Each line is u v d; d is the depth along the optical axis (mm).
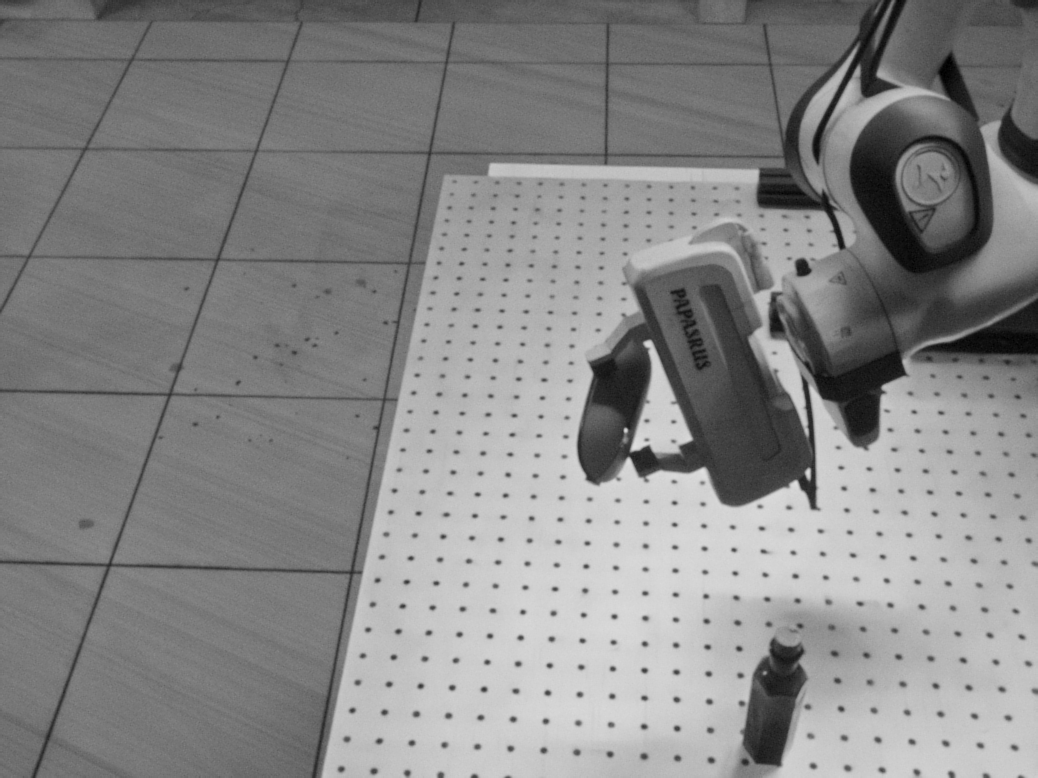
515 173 1545
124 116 3138
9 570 2149
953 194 833
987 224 847
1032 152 1254
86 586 2121
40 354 2529
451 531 1150
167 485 2275
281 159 2990
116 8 3528
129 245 2771
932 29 921
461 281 1398
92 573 2140
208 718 1938
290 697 1961
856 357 878
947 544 1125
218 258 2735
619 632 1068
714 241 876
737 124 3047
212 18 3475
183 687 1978
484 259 1425
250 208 2856
